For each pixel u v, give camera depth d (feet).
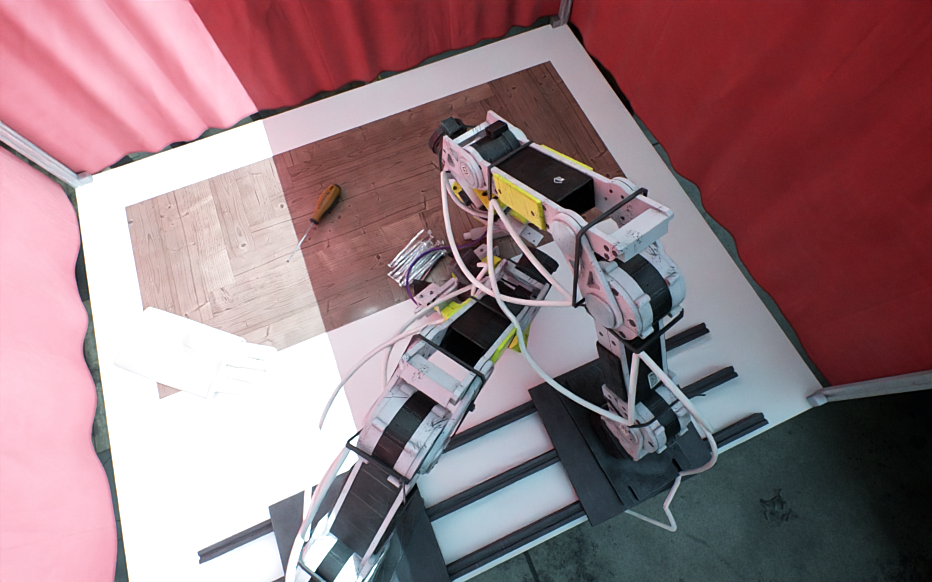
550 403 2.388
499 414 2.454
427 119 3.167
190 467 2.375
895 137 1.748
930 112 1.615
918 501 4.636
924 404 3.683
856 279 2.123
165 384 2.516
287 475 2.356
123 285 2.747
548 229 1.482
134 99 2.743
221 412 2.473
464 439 2.347
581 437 2.325
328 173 3.015
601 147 3.066
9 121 2.530
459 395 1.246
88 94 2.583
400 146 3.087
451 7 3.072
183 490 2.336
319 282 2.737
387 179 2.994
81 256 5.731
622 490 2.205
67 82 2.508
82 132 2.793
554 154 1.563
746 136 2.427
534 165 1.563
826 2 1.784
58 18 2.232
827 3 1.784
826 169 2.079
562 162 1.524
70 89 2.556
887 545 4.499
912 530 4.543
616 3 2.913
